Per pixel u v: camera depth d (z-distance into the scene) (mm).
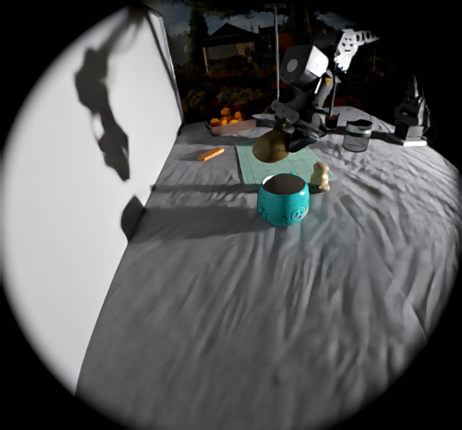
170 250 501
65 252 328
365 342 292
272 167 753
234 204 612
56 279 300
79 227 370
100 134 461
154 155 805
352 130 732
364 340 295
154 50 895
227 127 1093
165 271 454
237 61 10074
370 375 254
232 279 417
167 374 296
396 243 426
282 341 316
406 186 576
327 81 364
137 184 635
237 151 913
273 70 3057
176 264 465
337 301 352
